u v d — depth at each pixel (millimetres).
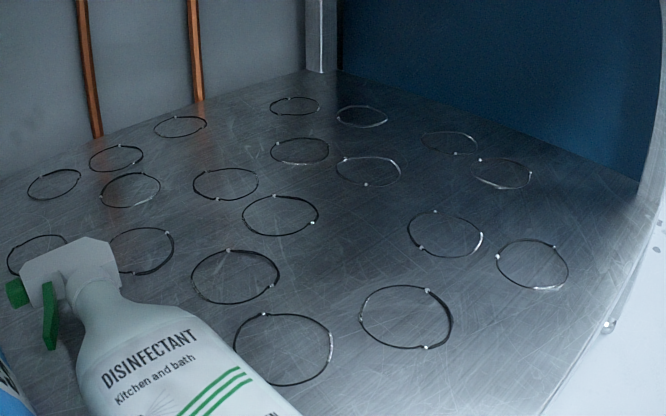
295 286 388
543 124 659
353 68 875
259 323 354
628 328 601
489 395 298
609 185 520
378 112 672
